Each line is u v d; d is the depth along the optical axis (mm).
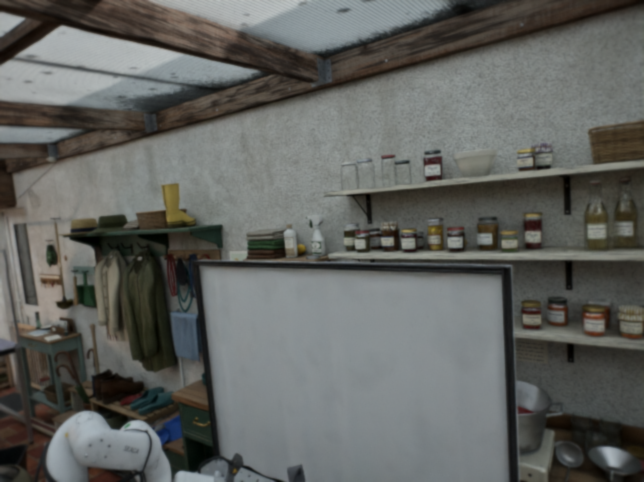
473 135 1728
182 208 2825
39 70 1735
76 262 3737
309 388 1533
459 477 1232
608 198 1499
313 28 1626
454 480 1246
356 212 2081
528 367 1723
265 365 1653
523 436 1370
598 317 1399
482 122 1702
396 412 1323
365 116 1988
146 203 3044
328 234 2191
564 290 1614
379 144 1966
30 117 2204
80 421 990
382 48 1850
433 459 1280
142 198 3063
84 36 1448
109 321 3266
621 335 1409
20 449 2865
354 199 2078
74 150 3423
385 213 1994
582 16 1443
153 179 2962
